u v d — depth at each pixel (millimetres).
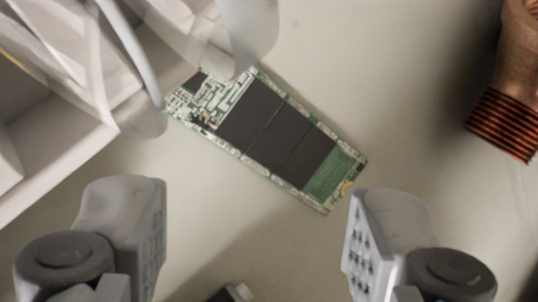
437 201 212
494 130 180
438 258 84
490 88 186
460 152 207
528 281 280
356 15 157
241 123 149
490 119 180
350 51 161
